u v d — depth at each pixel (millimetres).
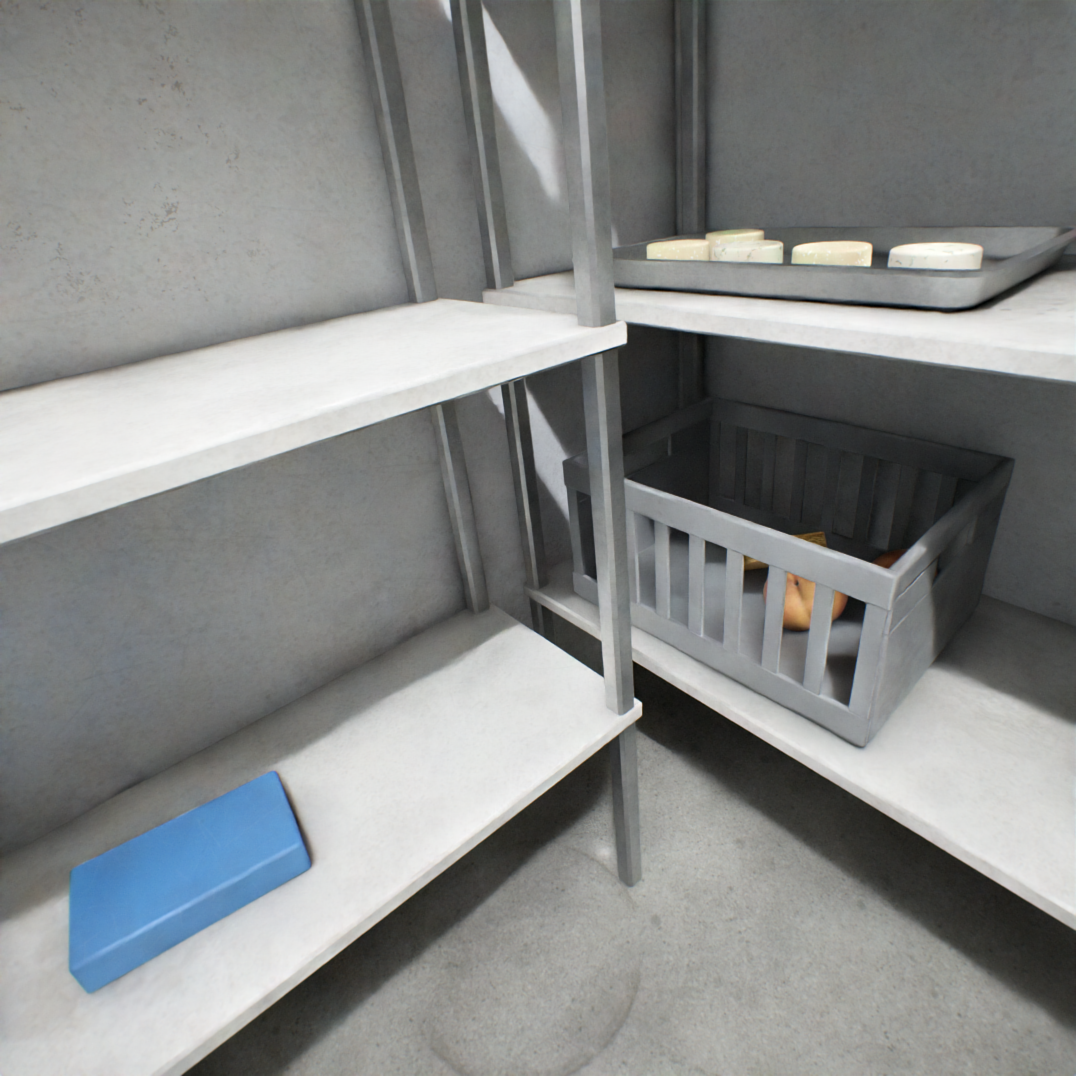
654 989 712
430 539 818
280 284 611
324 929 504
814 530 901
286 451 361
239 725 719
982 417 739
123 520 583
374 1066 670
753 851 846
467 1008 711
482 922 795
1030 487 728
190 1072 678
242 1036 704
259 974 478
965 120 648
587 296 485
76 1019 459
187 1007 461
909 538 862
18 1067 433
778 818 885
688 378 1001
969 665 695
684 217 898
